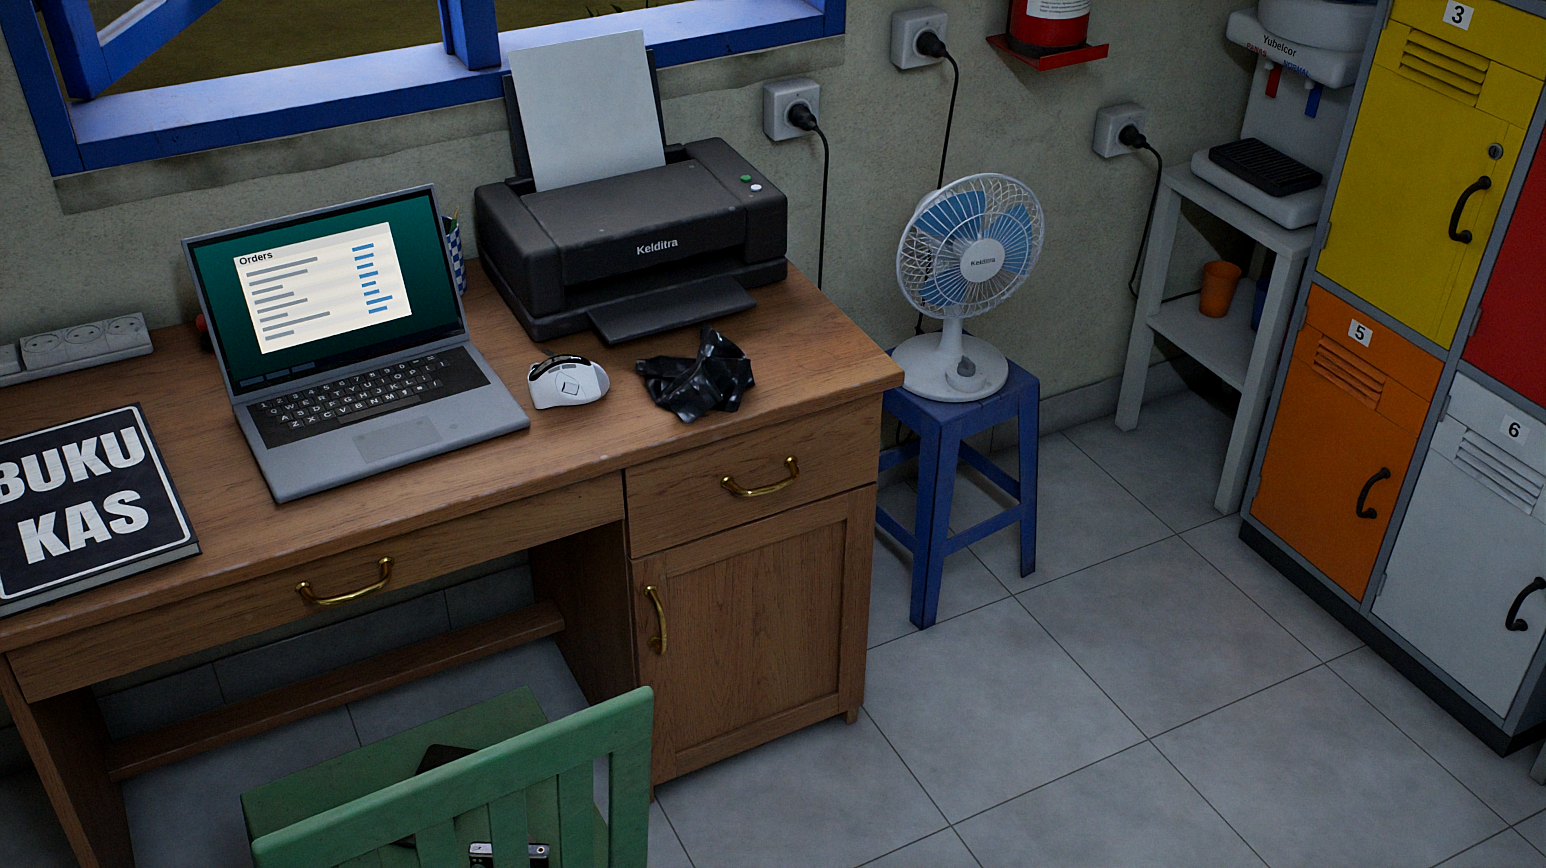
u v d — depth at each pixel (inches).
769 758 93.17
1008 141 102.59
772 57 89.51
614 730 53.69
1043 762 93.10
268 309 72.83
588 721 52.45
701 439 73.14
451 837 53.48
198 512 67.21
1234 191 104.27
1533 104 78.70
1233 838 88.39
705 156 85.44
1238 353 111.47
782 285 84.73
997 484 107.34
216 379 76.20
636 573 77.32
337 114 78.60
